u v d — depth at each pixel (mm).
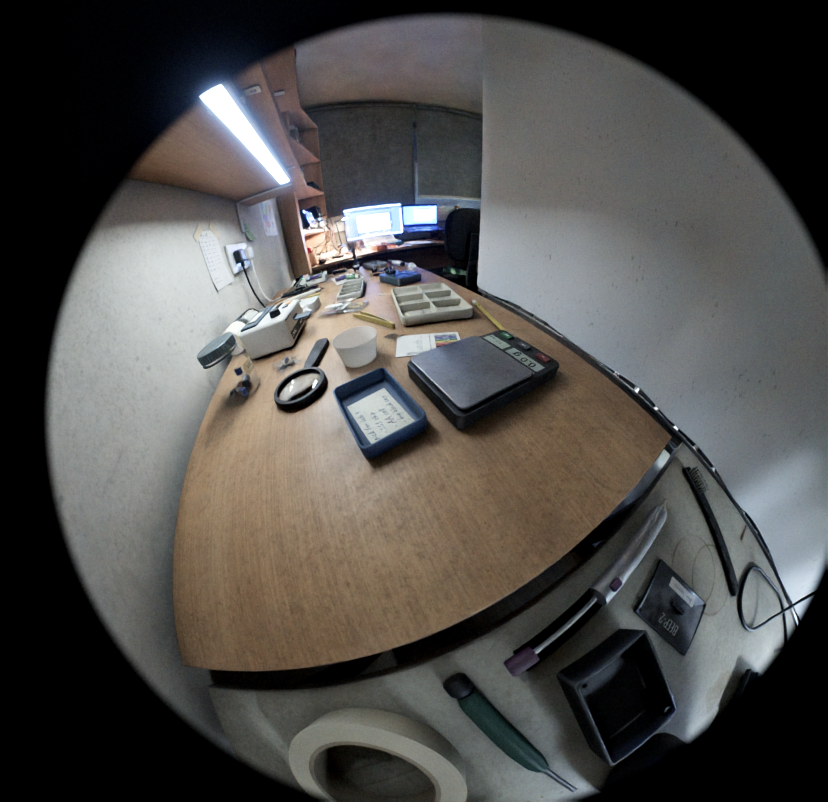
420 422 184
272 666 59
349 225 1504
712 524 122
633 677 58
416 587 113
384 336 317
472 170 1705
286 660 66
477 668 88
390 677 81
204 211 171
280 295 610
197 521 116
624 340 280
